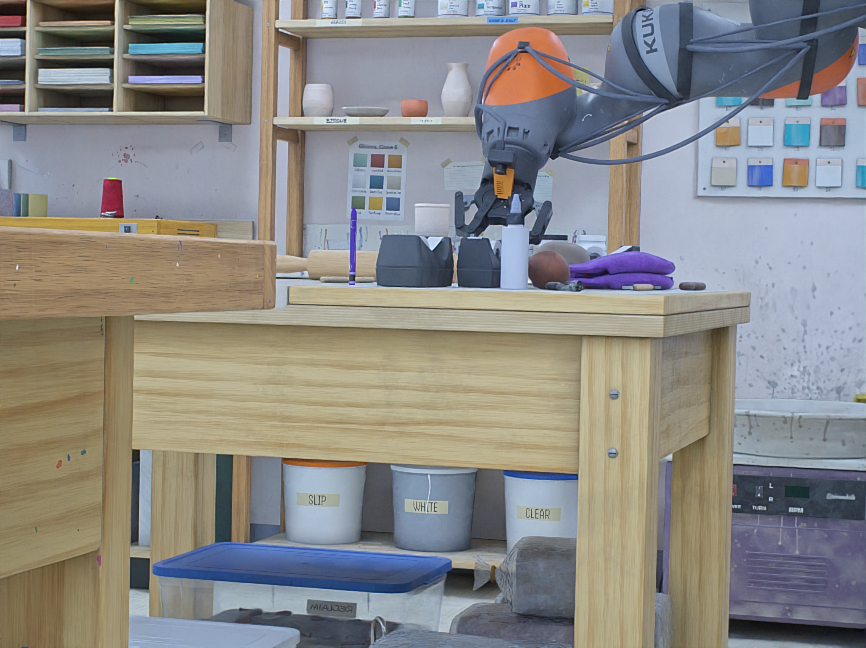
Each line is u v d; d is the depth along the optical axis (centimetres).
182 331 241.1
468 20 487.6
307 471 496.7
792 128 487.4
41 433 101.2
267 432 238.0
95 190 548.1
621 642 222.9
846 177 484.5
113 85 514.7
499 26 490.2
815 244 488.8
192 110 537.8
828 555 426.4
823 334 488.7
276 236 532.1
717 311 260.4
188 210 539.7
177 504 313.4
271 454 238.0
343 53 524.9
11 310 83.8
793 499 428.0
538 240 254.4
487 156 250.9
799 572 428.4
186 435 241.3
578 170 506.4
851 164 484.0
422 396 232.0
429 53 517.7
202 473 314.5
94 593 108.9
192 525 312.7
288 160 525.1
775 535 429.8
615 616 223.0
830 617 426.9
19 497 99.1
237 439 239.3
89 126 548.1
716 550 287.5
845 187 484.6
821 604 427.1
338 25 497.9
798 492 427.6
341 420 235.1
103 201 507.4
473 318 225.3
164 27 509.9
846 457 426.5
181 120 524.2
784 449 426.2
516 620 261.9
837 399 488.1
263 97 504.3
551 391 227.2
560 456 227.1
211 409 240.2
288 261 304.2
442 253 245.4
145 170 543.3
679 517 289.0
